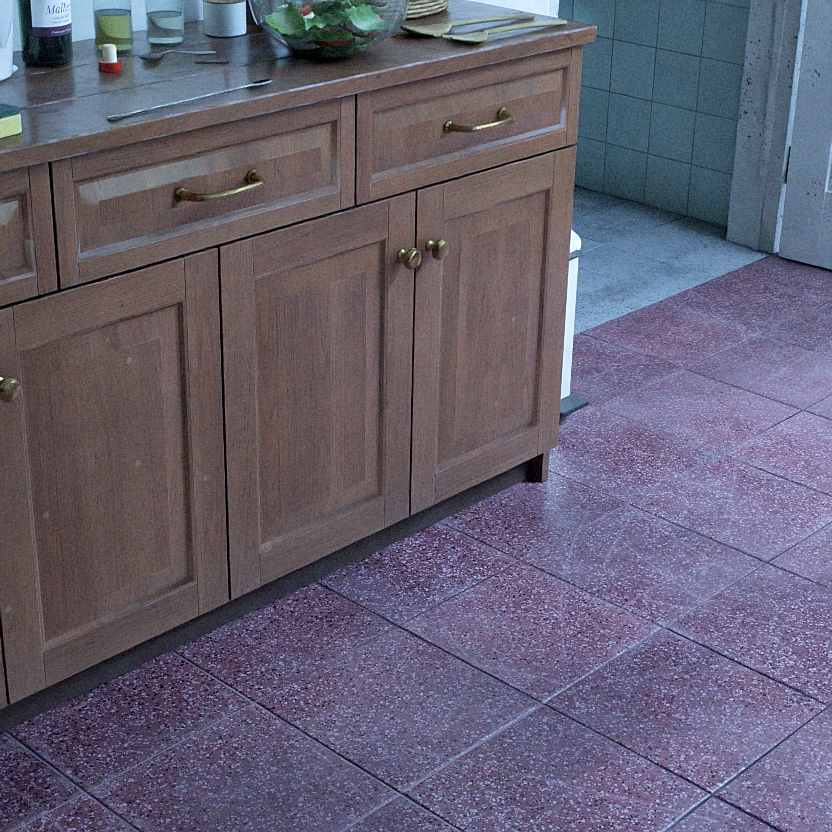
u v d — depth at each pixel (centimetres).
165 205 219.9
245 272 234.2
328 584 273.6
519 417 294.6
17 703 234.4
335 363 254.2
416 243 259.3
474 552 284.5
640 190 470.9
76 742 232.3
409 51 251.5
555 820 218.7
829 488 309.5
